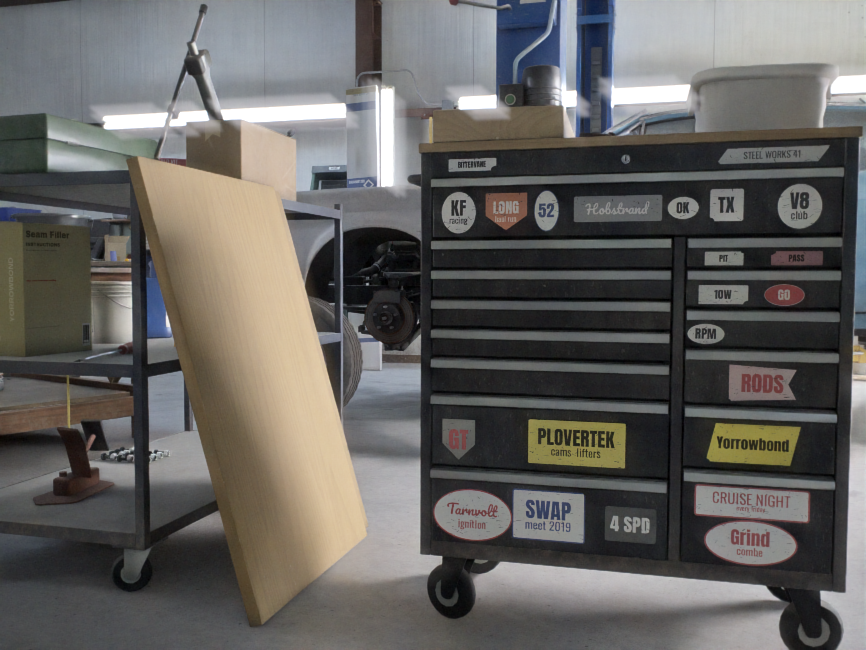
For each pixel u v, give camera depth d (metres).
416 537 2.539
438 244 1.793
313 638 1.826
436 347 1.829
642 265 1.707
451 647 1.784
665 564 1.728
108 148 2.243
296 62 7.874
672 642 1.812
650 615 1.957
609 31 6.317
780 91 1.711
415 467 3.477
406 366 7.439
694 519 1.707
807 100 1.700
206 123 2.519
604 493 1.751
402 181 7.663
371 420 4.618
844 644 1.804
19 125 2.061
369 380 6.417
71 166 2.121
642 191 1.699
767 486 1.667
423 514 1.856
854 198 1.599
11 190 2.432
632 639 1.826
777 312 1.626
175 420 4.599
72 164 2.124
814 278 1.604
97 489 2.449
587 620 1.927
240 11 7.995
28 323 2.216
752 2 6.821
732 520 1.688
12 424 3.534
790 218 1.630
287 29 7.879
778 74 1.691
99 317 2.649
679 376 1.702
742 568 1.689
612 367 1.712
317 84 7.833
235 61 8.031
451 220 1.805
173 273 1.909
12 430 3.535
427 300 1.828
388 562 2.315
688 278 1.664
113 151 2.261
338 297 3.202
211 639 1.820
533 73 3.283
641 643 1.806
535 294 1.767
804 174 1.599
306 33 7.830
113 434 4.185
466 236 1.799
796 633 1.723
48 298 2.277
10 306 2.215
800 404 1.643
